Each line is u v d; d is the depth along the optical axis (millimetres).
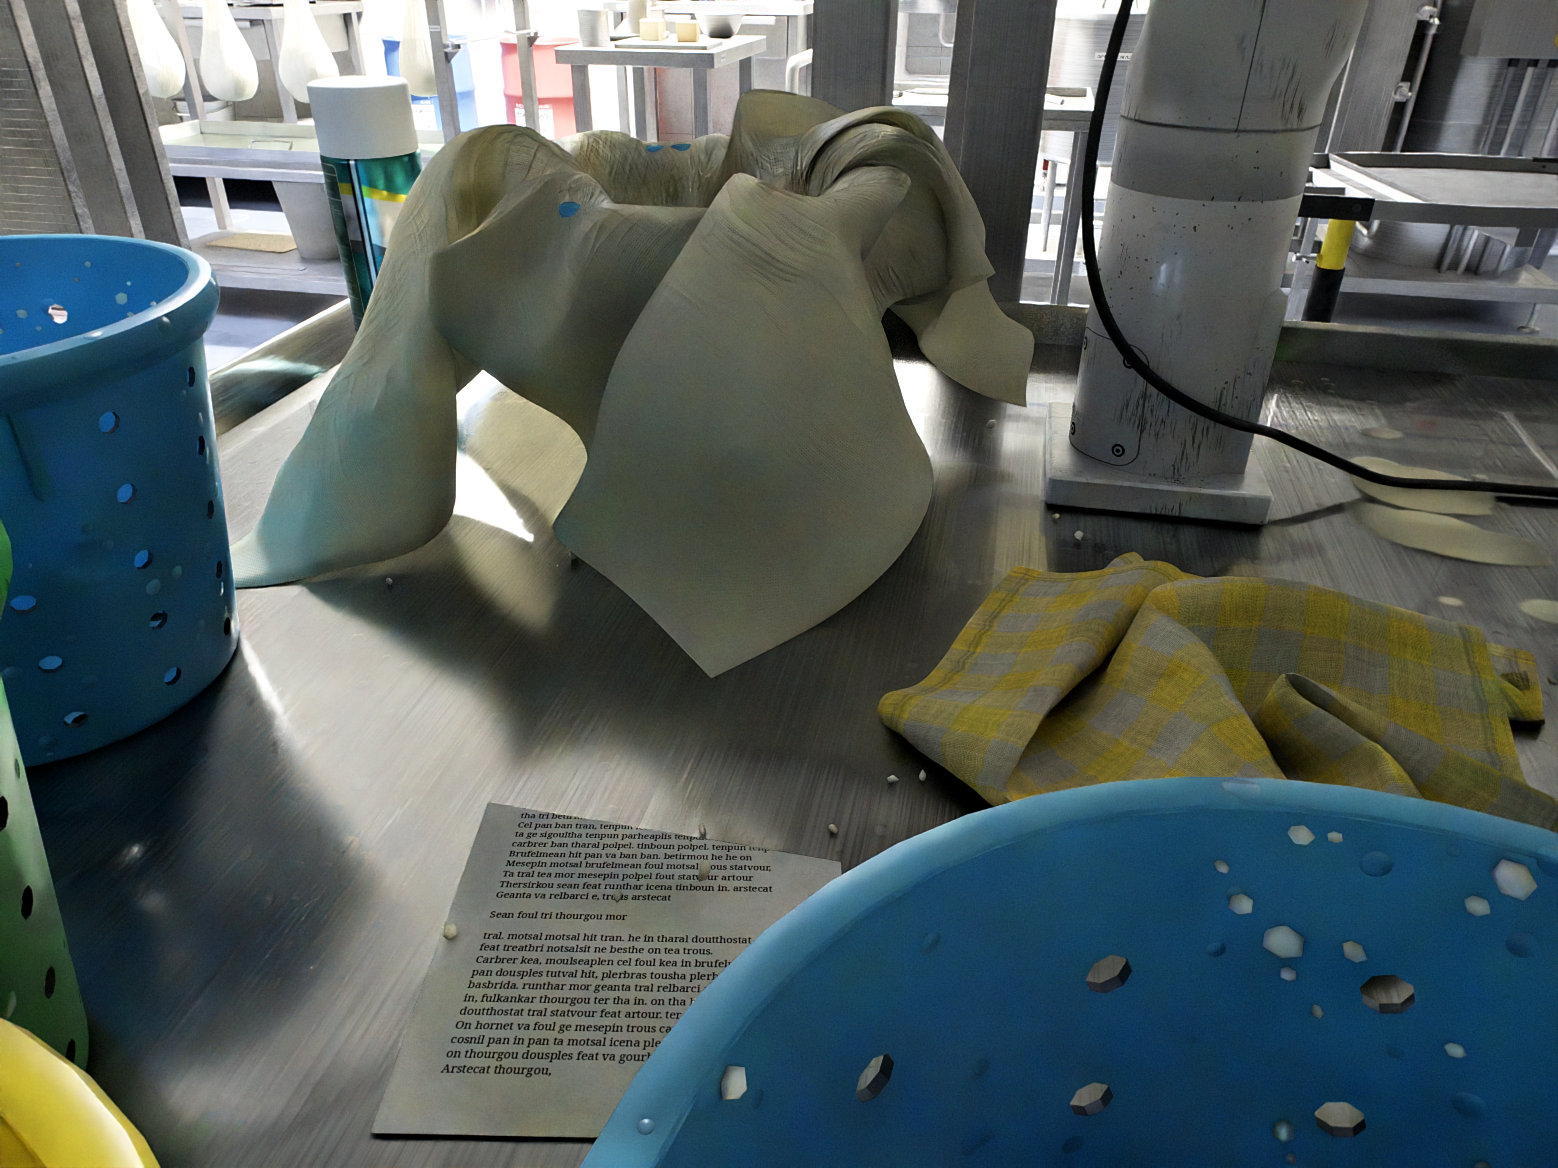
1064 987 167
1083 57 3482
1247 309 526
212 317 392
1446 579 518
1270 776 338
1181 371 539
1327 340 766
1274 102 475
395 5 5165
